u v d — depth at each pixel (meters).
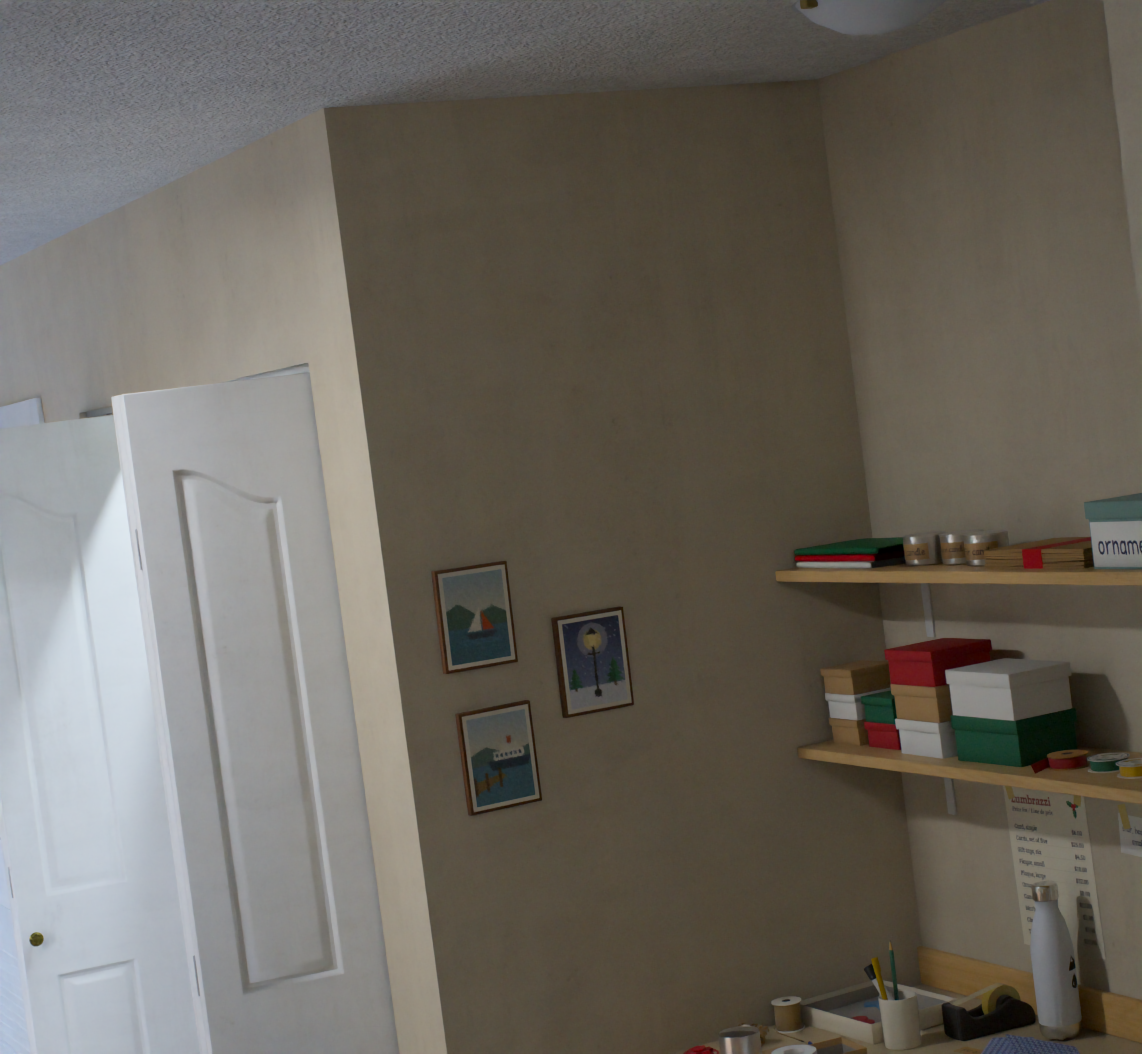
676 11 3.324
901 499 4.210
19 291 5.700
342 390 3.918
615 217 4.072
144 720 5.277
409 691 3.879
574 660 4.004
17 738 5.175
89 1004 5.233
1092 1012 3.895
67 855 5.216
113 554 5.253
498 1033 3.942
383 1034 4.098
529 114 3.999
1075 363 3.734
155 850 5.285
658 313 4.108
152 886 5.283
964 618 4.089
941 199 3.987
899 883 4.321
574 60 3.662
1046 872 3.976
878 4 3.185
